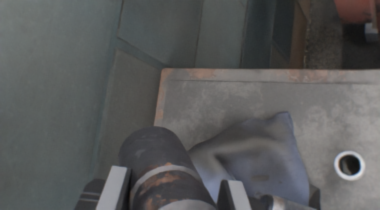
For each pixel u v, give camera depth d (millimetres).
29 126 357
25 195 357
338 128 381
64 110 394
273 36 1025
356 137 372
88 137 426
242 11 819
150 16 521
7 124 337
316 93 396
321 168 381
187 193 118
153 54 531
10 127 340
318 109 392
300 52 1316
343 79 391
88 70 422
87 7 416
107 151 453
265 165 381
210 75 456
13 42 339
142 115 512
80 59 411
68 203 404
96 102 435
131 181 135
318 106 393
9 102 338
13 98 341
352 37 1316
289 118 399
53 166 384
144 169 134
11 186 343
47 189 379
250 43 866
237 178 386
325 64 1337
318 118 391
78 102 411
